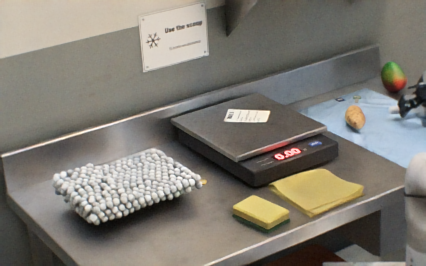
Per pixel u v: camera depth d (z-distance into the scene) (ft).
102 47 7.108
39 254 7.062
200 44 7.625
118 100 7.356
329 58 8.384
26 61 6.779
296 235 6.205
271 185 6.717
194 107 7.654
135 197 6.302
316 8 8.237
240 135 7.105
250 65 8.019
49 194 6.861
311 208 6.362
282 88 8.148
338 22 8.448
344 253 8.890
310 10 8.204
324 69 8.365
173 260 5.896
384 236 6.809
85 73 7.099
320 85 8.404
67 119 7.144
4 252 7.220
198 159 7.286
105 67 7.184
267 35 8.015
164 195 6.448
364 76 8.695
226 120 7.391
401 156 7.125
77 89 7.106
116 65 7.235
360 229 6.986
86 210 6.162
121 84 7.321
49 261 7.137
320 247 8.270
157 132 7.521
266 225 6.121
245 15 7.431
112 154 7.339
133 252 6.016
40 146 6.937
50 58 6.884
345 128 7.685
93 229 6.330
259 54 8.035
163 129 7.546
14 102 6.835
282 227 6.212
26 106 6.903
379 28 8.781
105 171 6.745
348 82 8.599
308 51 8.355
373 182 6.752
